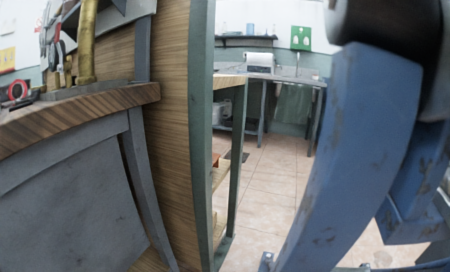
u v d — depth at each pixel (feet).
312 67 6.803
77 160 0.793
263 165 5.583
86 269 0.764
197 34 0.937
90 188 0.894
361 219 0.341
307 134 7.728
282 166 5.543
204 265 1.892
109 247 1.027
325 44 6.191
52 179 0.624
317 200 0.377
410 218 0.249
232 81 1.503
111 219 1.071
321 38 6.156
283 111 5.705
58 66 0.570
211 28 0.959
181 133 1.241
